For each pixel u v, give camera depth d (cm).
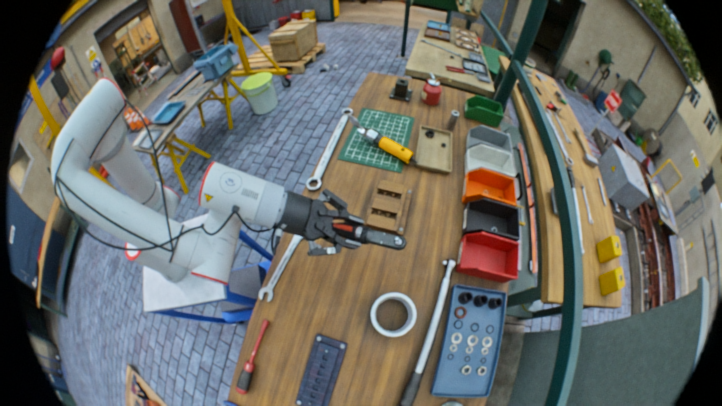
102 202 18.4
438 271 58.5
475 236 57.9
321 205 43.0
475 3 143.6
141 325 109.1
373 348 49.3
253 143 196.3
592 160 76.9
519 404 55.4
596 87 262.8
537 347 64.9
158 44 333.3
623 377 17.7
